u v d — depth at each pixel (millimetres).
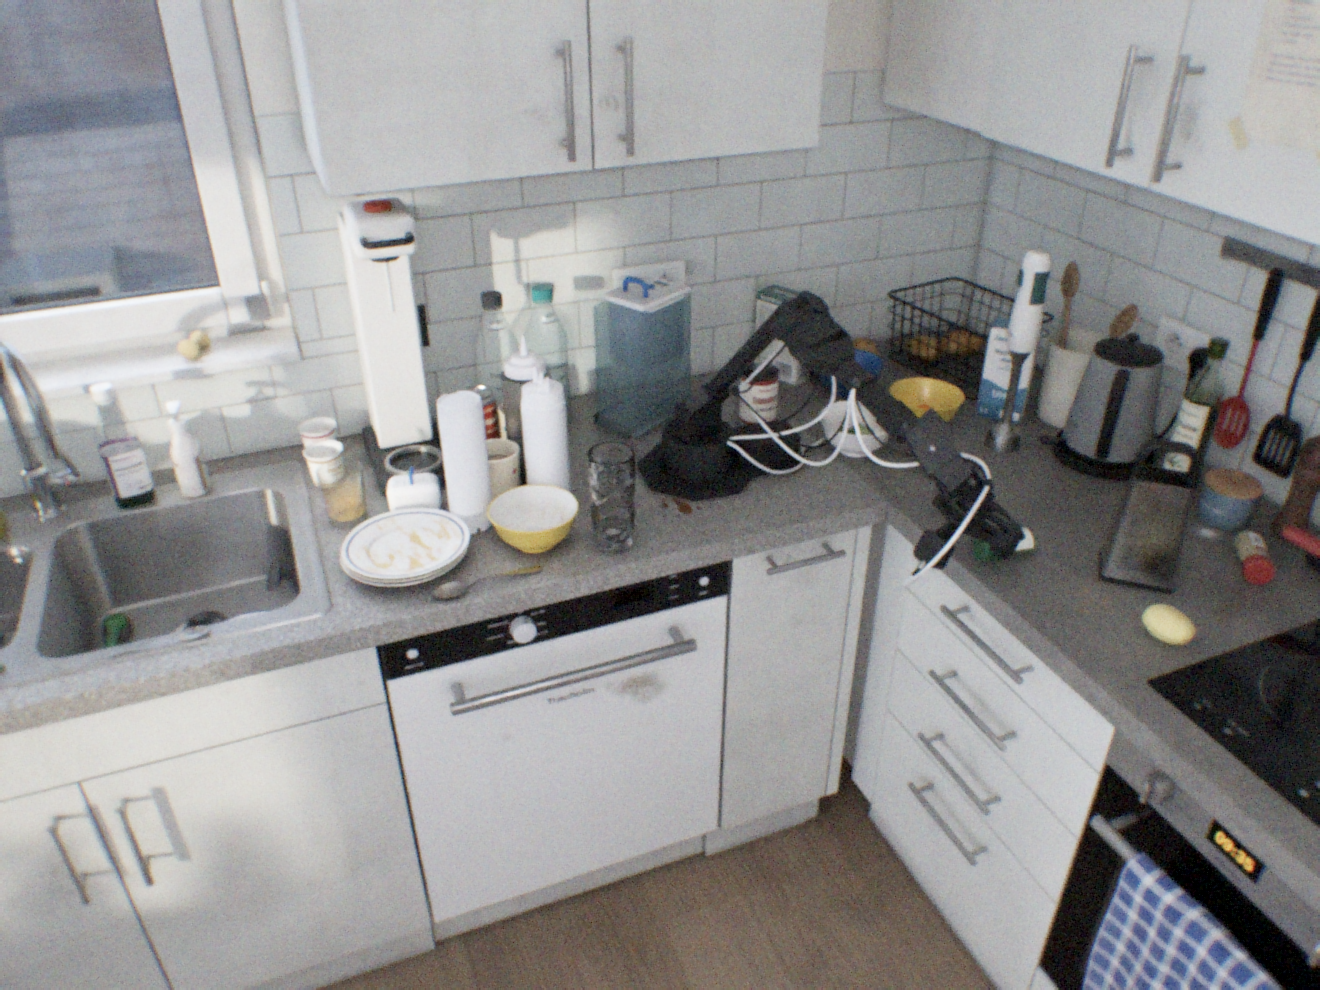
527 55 1439
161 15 1602
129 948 1634
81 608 1697
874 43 1994
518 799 1812
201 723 1479
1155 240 1870
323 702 1545
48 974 1595
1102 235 1986
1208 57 1329
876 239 2221
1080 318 2088
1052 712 1525
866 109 2056
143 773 1482
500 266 1921
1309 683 1343
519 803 1818
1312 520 1684
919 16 1892
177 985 1715
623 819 1950
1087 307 2063
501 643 1618
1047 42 1587
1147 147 1452
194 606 1793
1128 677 1362
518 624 1591
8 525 1686
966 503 1461
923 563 1501
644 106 1541
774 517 1710
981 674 1678
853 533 1810
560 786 1837
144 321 1817
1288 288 1640
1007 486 1796
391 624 1475
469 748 1706
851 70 2003
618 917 2084
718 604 1767
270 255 1865
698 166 1977
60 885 1521
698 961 1997
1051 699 1521
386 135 1419
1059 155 1614
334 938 1805
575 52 1463
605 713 1790
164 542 1767
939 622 1765
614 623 1699
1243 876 1238
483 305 1844
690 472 1775
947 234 2288
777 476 1827
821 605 1870
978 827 1777
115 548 1738
